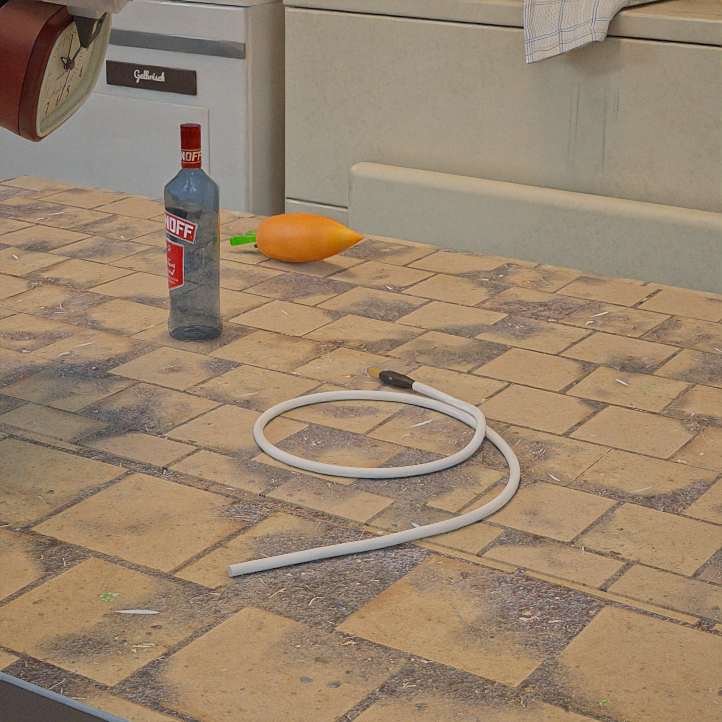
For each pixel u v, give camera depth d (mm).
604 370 1110
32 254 1371
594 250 1457
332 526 866
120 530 857
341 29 1574
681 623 769
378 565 823
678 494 910
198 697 698
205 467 936
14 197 1574
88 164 1762
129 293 1266
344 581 805
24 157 1810
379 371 1077
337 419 1013
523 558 829
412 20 1531
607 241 1448
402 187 1547
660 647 747
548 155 1493
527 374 1099
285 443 974
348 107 1595
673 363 1126
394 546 844
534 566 821
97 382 1071
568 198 1461
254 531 859
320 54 1595
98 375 1084
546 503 895
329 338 1167
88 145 1754
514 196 1487
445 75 1527
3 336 1160
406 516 876
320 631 756
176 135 1686
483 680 716
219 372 1093
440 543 845
